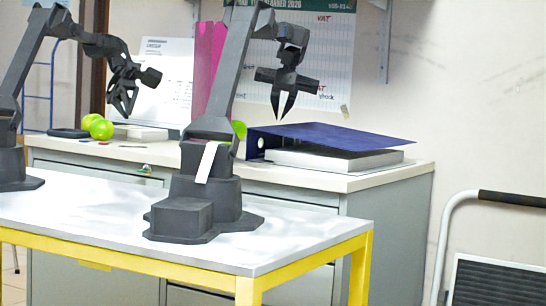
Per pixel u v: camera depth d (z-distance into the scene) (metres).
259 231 1.555
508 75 2.128
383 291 2.046
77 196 1.785
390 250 2.053
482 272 2.148
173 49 2.555
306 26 2.412
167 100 2.442
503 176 2.153
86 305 2.237
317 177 1.849
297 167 1.971
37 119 7.850
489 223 2.180
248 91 2.525
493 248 2.179
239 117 2.548
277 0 2.454
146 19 2.702
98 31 7.584
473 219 2.202
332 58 2.378
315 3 2.392
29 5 7.810
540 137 2.097
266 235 1.526
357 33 2.334
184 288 2.068
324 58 2.390
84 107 7.609
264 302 1.951
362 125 2.346
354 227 1.633
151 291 2.119
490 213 2.177
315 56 2.404
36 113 7.851
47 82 7.753
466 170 2.203
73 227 1.498
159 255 1.381
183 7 2.625
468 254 2.215
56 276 2.286
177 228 1.429
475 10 2.160
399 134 2.292
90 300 2.228
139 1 2.711
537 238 2.117
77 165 2.449
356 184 1.849
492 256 2.181
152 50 2.594
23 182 1.856
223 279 1.329
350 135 2.117
